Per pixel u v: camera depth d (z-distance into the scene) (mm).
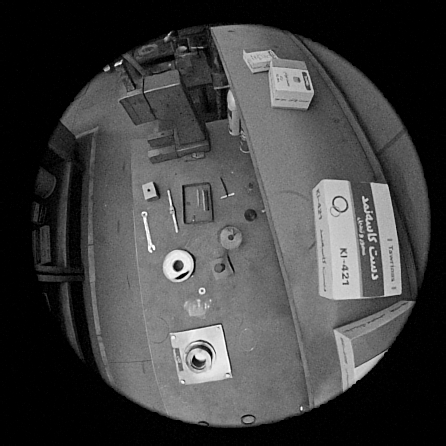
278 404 555
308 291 242
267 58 321
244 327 628
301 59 356
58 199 1483
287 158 291
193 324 633
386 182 261
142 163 793
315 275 247
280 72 289
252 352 607
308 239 259
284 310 639
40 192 1373
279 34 388
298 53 362
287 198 274
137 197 753
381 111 259
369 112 288
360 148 295
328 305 237
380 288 202
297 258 253
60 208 1460
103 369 1325
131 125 1917
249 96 325
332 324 230
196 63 865
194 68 854
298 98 290
